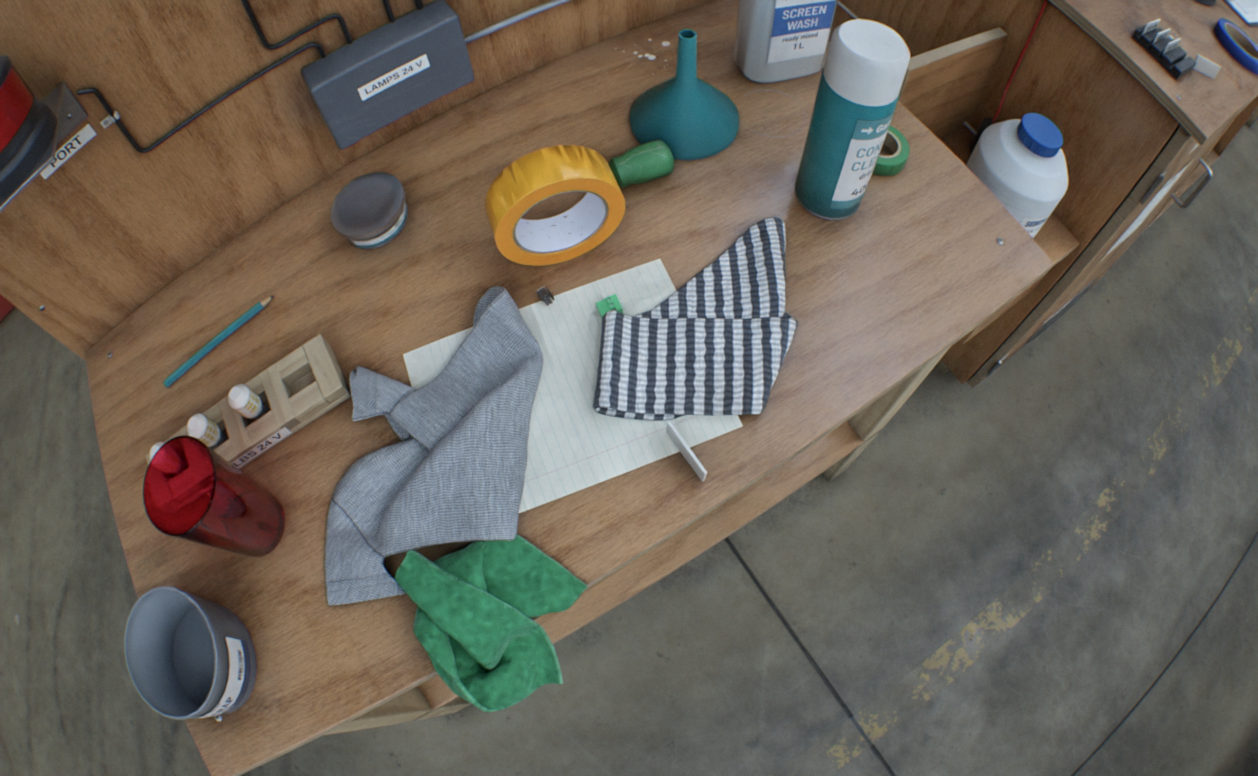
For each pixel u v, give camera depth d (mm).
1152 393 1409
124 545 519
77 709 1132
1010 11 728
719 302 589
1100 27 609
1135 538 1278
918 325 589
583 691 1213
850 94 483
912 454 1372
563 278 611
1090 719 1133
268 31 478
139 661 428
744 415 561
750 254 604
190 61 446
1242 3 711
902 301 598
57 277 501
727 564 1300
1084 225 835
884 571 1285
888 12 938
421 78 587
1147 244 1579
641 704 1203
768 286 584
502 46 662
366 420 564
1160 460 1343
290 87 545
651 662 1233
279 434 546
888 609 1256
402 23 548
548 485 541
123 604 1249
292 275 622
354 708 474
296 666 485
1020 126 682
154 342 600
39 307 505
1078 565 1265
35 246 454
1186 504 1298
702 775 1148
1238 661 1130
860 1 976
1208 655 1150
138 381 584
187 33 421
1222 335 1470
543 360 567
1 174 296
